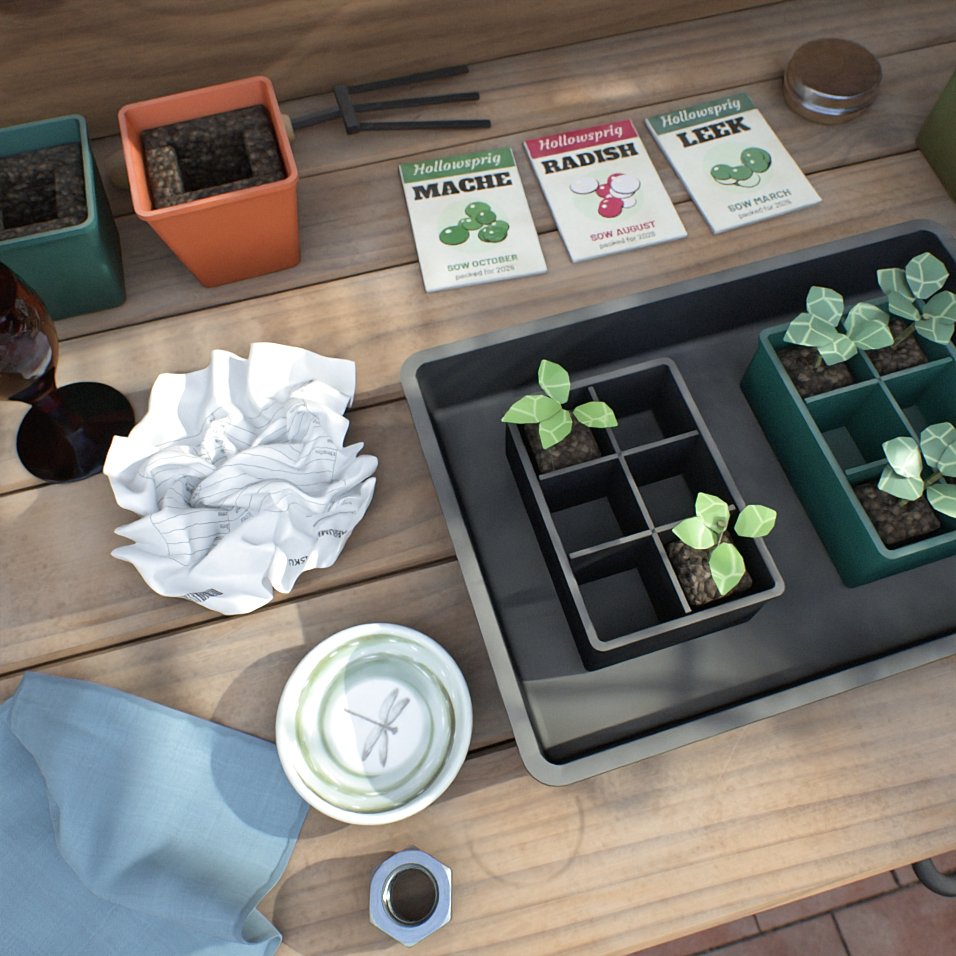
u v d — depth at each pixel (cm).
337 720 42.3
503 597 45.5
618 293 54.9
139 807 40.2
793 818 40.8
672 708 42.8
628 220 57.1
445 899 37.0
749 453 49.1
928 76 63.4
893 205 57.9
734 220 57.0
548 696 43.1
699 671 43.6
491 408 50.7
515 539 47.0
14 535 47.9
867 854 40.1
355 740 41.9
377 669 43.3
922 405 49.3
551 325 47.7
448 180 58.9
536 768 37.2
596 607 44.8
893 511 42.4
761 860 40.0
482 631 40.0
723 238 56.8
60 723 39.6
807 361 46.5
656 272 55.6
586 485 45.2
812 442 44.4
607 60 64.7
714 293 49.4
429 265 55.6
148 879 38.4
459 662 44.4
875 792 41.3
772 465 48.8
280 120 50.3
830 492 44.1
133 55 56.6
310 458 48.4
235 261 53.5
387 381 52.1
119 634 45.3
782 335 47.0
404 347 53.2
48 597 46.3
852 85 59.5
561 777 37.0
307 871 40.1
